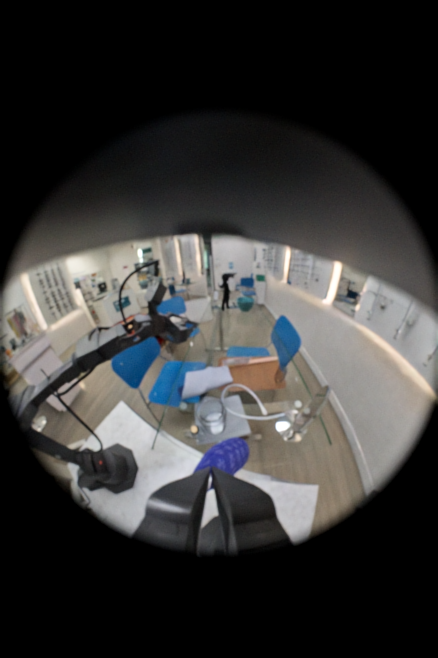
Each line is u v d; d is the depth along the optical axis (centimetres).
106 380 122.2
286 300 203.8
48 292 117.2
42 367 49.6
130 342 19.6
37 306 92.3
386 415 28.3
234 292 490.5
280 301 230.8
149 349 78.5
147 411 95.5
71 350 177.0
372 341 52.3
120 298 21.3
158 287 21.3
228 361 53.0
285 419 31.3
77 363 12.3
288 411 33.7
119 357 53.8
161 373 86.7
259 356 59.4
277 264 209.0
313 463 48.1
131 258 460.5
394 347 31.0
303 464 50.1
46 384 7.4
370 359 52.9
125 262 469.1
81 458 10.6
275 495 16.6
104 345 15.7
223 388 44.9
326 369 104.2
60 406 60.7
